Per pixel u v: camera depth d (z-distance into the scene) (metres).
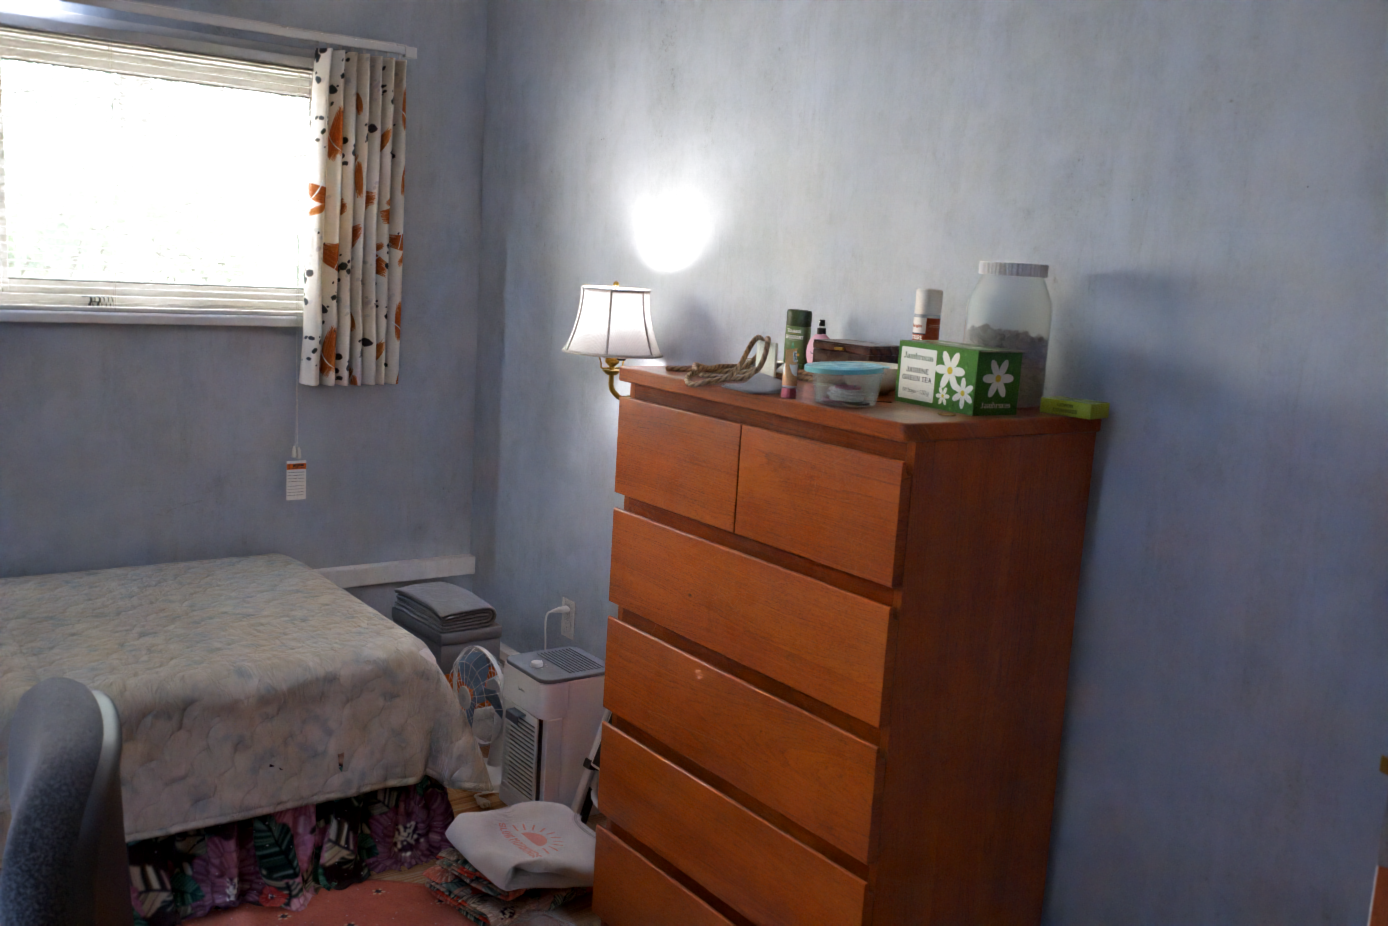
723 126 3.062
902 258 2.612
